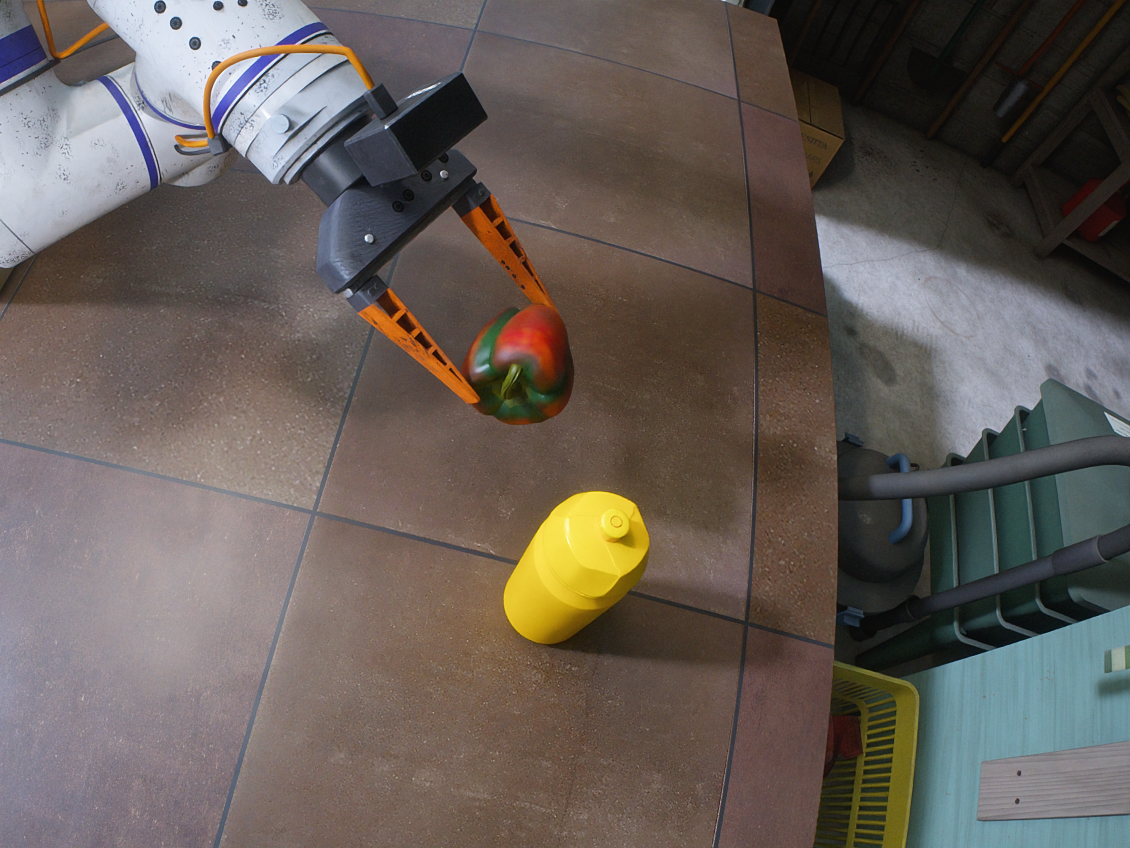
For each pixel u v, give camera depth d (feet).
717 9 2.961
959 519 3.512
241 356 2.153
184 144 1.436
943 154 6.070
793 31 5.786
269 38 1.124
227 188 2.389
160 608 1.905
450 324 2.198
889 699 3.383
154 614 1.900
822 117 5.031
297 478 2.026
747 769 1.783
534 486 2.028
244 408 2.095
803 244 2.385
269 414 2.089
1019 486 2.958
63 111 1.350
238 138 1.279
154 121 1.428
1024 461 1.868
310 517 1.990
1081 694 2.212
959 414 4.897
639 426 2.097
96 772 1.768
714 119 2.610
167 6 1.083
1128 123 4.285
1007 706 2.662
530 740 1.810
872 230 5.524
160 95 1.326
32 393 2.114
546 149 2.484
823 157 5.229
